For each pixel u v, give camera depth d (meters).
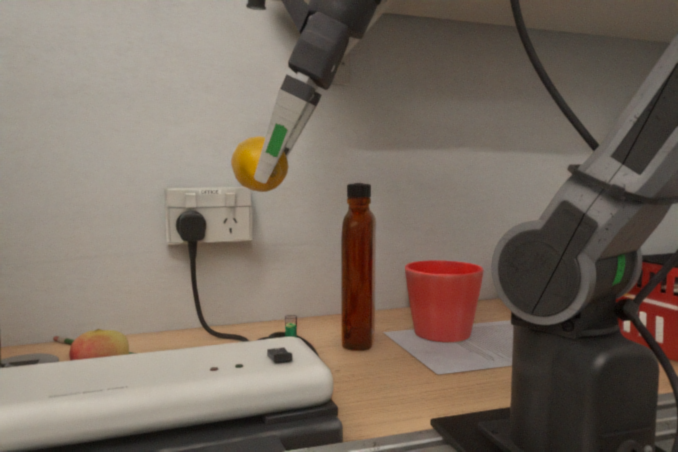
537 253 0.329
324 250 0.881
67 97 0.733
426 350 0.714
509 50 0.961
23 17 0.706
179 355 0.478
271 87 0.825
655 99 0.292
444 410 0.542
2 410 0.375
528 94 0.984
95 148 0.751
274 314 0.863
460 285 0.721
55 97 0.728
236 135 0.814
